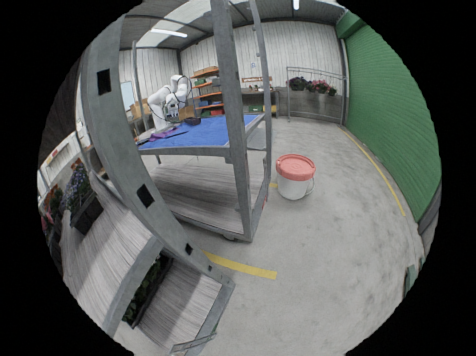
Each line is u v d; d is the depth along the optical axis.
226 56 0.184
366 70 0.920
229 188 0.914
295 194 0.945
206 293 0.387
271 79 3.131
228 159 0.356
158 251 0.146
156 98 0.700
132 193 0.081
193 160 1.767
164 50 2.406
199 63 3.308
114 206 0.211
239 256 0.698
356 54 0.915
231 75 0.213
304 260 0.606
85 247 0.102
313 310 0.340
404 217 0.453
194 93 4.210
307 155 1.558
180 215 0.769
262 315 0.389
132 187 0.080
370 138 1.565
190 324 0.254
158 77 2.873
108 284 0.069
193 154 0.389
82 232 0.119
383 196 0.773
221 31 0.139
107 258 0.106
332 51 1.649
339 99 2.639
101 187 0.301
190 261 0.161
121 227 0.164
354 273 0.413
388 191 0.792
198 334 0.220
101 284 0.061
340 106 2.763
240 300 0.476
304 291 0.453
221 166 1.539
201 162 1.685
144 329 0.151
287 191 0.979
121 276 0.090
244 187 0.400
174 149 0.405
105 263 0.097
